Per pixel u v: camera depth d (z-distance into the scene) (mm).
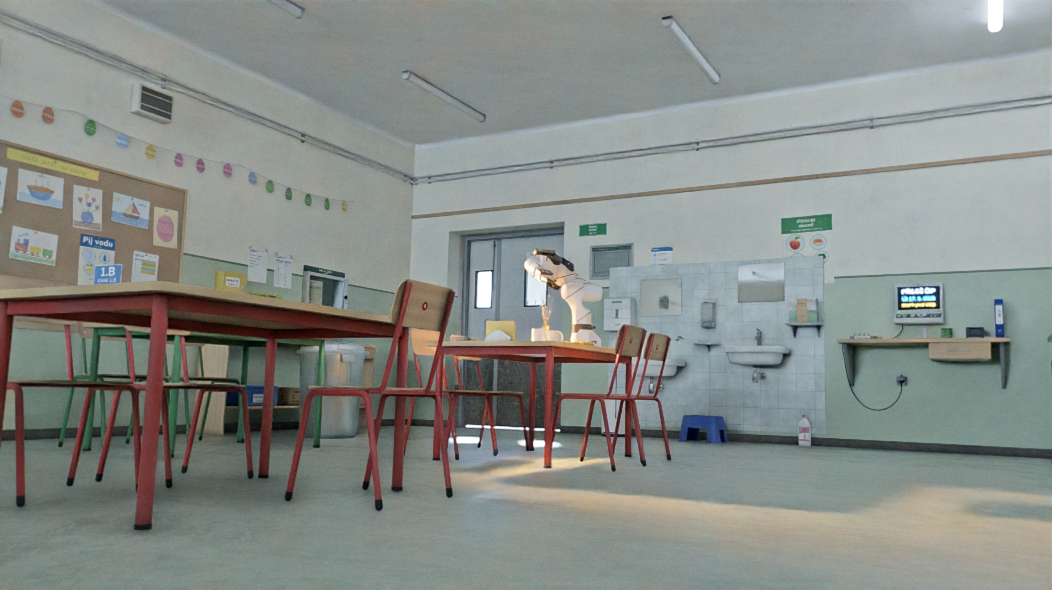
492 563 1810
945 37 6273
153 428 2175
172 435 4325
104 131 6021
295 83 7501
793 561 1925
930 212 6701
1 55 5421
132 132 6216
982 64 6646
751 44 6447
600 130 8213
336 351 6230
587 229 8158
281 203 7502
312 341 5252
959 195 6615
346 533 2146
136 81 6263
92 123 5929
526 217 8512
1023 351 6291
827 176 7100
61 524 2213
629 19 6064
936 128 6751
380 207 8739
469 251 9206
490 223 8716
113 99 6093
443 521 2377
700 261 7570
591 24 6159
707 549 2044
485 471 3912
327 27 6328
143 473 2158
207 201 6788
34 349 5531
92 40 5970
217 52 6863
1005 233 6434
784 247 7220
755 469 4417
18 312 2499
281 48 6742
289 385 7512
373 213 8634
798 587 1660
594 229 8121
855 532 2382
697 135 7720
